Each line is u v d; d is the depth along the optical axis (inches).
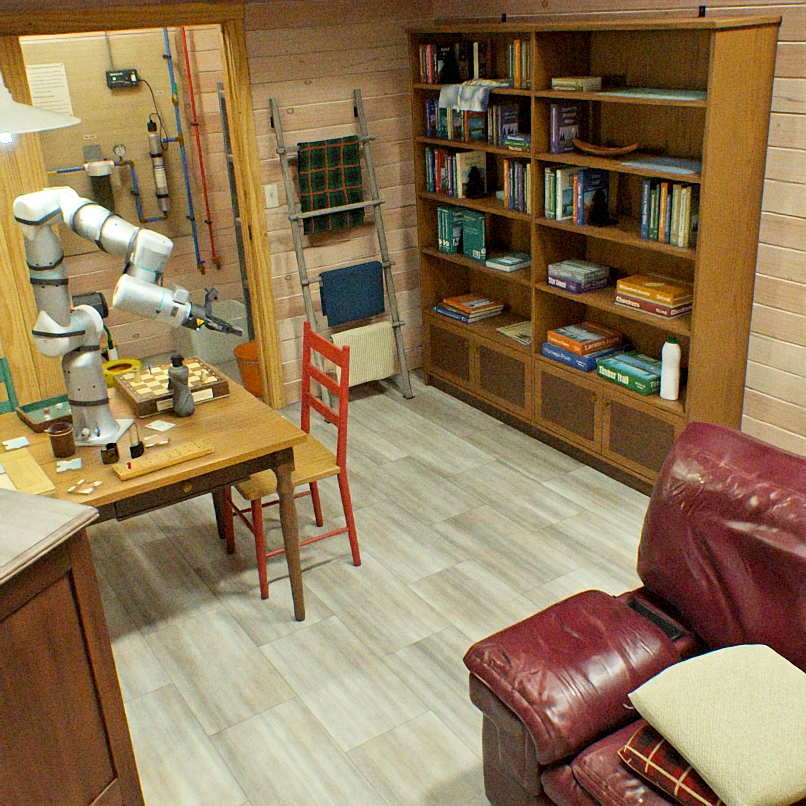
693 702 75.16
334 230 198.03
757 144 134.94
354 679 120.22
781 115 133.42
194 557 149.41
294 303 198.07
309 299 189.19
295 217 184.47
